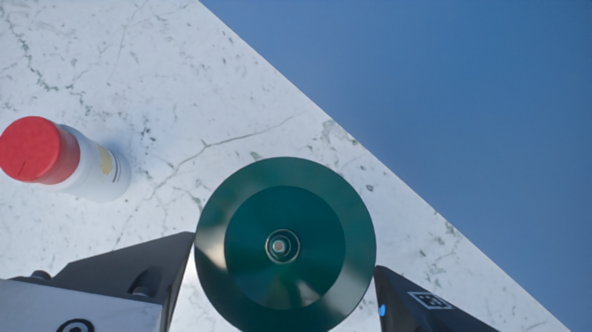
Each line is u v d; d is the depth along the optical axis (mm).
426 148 241
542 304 302
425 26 154
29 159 235
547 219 198
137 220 324
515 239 246
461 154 213
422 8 147
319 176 170
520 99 146
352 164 328
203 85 343
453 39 148
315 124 334
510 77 141
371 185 324
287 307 160
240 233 162
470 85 161
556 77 125
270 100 339
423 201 321
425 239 316
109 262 135
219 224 167
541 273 257
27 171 234
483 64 146
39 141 237
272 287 157
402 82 201
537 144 158
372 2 167
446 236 316
